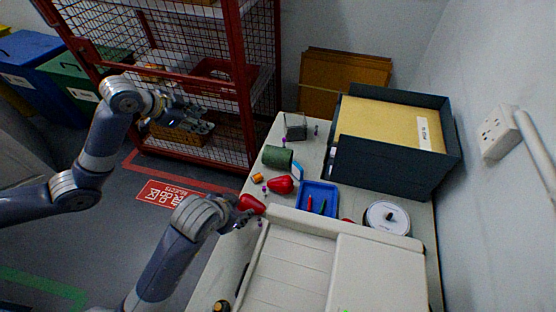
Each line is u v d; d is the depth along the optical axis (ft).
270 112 6.320
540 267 1.361
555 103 1.503
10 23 6.717
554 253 1.306
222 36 5.259
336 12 4.332
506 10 2.239
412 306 1.498
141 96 1.829
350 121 2.563
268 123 6.501
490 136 1.807
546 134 1.507
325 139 3.192
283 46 5.053
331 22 4.472
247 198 2.408
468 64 2.671
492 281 1.658
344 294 1.536
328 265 1.798
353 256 1.683
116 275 4.449
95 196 2.175
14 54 5.489
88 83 5.169
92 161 1.970
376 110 2.675
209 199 1.687
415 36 4.274
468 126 2.372
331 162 2.585
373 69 4.603
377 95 2.774
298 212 1.906
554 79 1.554
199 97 4.600
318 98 5.249
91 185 2.077
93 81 4.622
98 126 1.829
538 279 1.359
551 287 1.288
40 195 2.014
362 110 2.675
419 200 2.600
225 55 5.580
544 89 1.605
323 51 4.860
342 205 2.589
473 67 2.548
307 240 1.916
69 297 4.241
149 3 3.430
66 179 2.070
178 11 3.279
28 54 5.508
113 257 4.646
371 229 1.821
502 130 1.697
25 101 6.876
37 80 5.617
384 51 4.588
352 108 2.696
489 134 1.824
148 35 5.560
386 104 2.742
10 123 5.283
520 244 1.507
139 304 1.451
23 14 6.367
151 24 5.522
